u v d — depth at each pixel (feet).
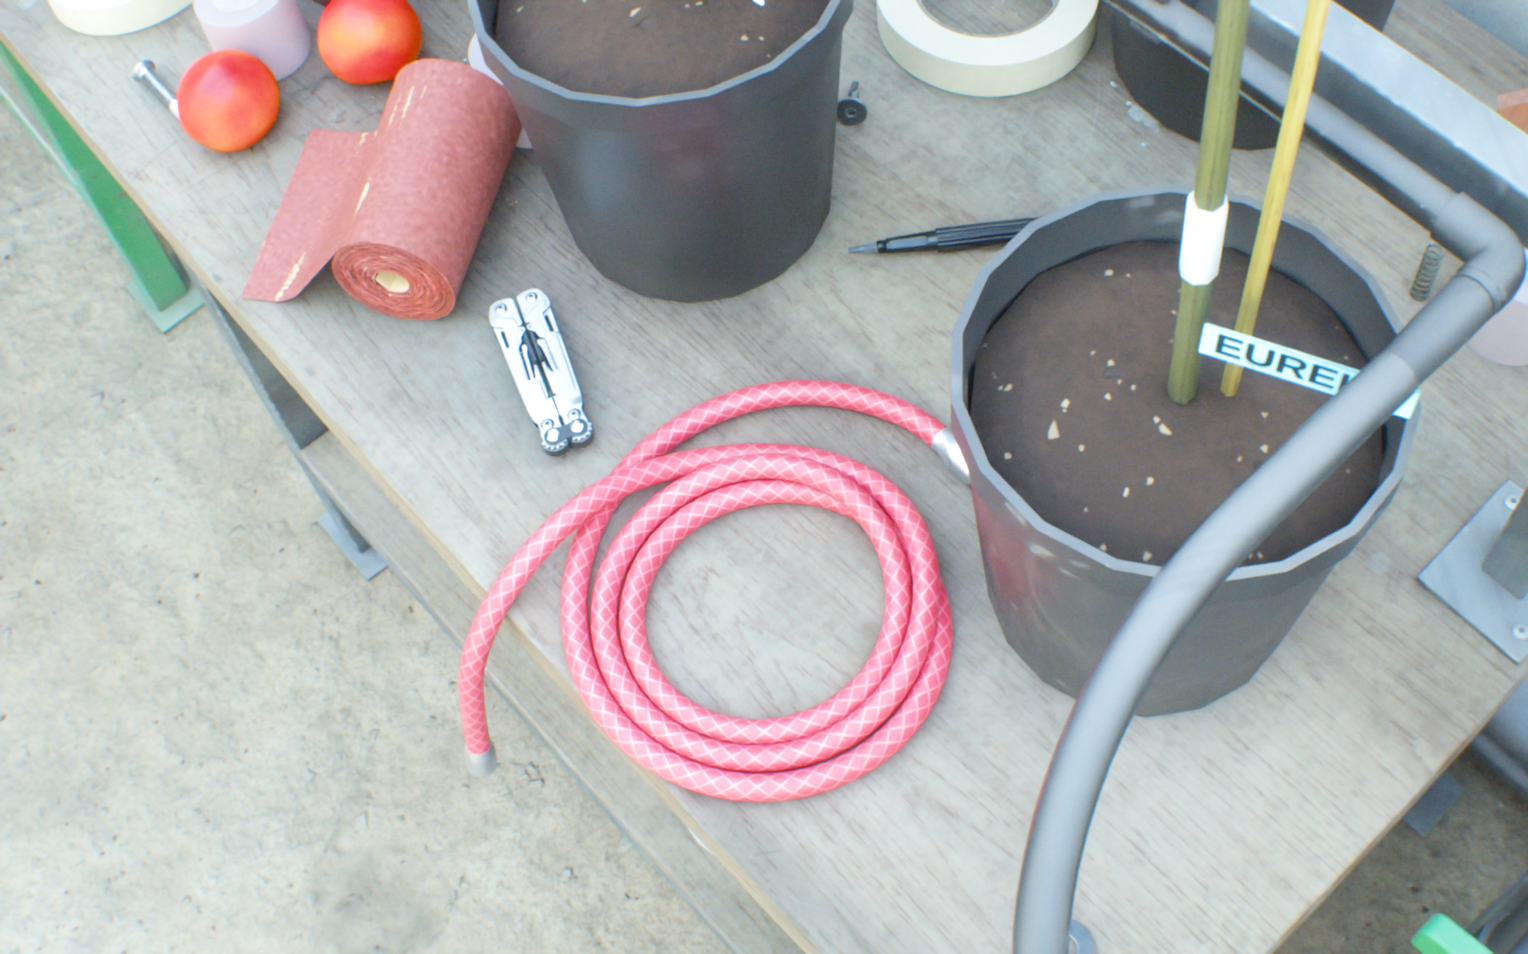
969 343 2.107
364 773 4.957
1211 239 1.768
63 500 5.521
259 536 5.391
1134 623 1.628
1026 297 2.186
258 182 3.004
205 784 4.972
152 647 5.218
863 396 2.629
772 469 2.549
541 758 4.943
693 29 2.431
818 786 2.329
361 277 2.736
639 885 4.729
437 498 2.642
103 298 5.942
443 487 2.651
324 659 5.154
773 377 2.706
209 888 4.805
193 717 5.086
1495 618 2.387
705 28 2.431
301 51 3.123
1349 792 2.292
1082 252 2.227
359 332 2.815
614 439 2.671
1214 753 2.339
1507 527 2.315
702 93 2.295
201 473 5.530
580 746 4.249
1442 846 4.587
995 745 2.372
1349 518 1.995
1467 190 1.854
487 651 2.545
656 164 2.429
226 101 2.922
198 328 5.834
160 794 4.965
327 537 5.370
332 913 4.746
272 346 2.818
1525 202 1.790
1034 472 2.042
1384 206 2.788
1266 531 1.650
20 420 5.702
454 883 4.769
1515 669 2.359
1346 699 2.361
